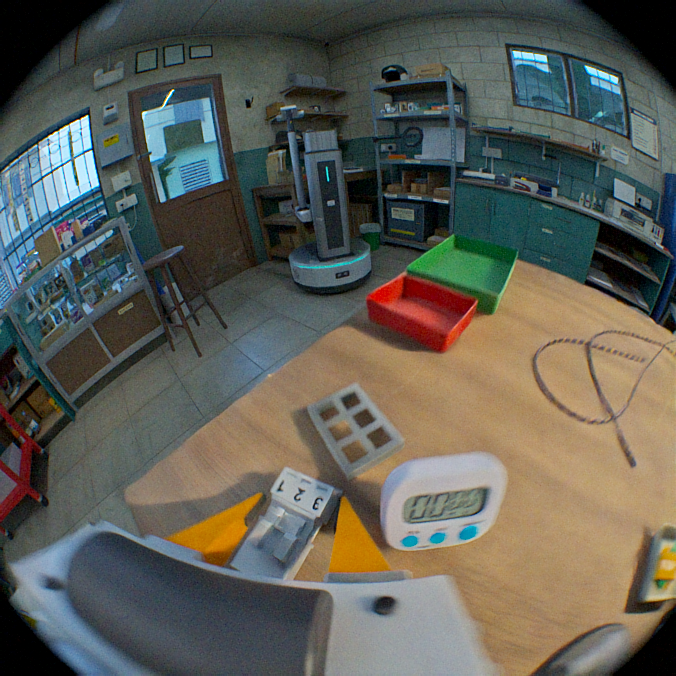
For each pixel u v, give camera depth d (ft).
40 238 2.155
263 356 4.695
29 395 2.808
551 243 4.354
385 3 2.377
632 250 3.455
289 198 8.125
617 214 2.971
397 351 0.805
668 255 2.028
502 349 0.760
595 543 0.263
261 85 5.039
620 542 0.226
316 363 0.800
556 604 0.202
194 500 0.479
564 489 0.392
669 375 0.489
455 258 1.325
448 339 0.735
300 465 0.549
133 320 4.613
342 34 4.509
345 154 8.553
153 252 5.535
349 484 0.506
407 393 0.677
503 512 0.401
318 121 7.236
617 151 2.477
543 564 0.286
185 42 2.400
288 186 5.915
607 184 3.351
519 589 0.265
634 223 2.697
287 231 8.159
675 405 0.389
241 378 4.304
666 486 0.235
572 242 3.948
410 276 0.990
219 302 6.635
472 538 0.352
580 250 3.889
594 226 3.342
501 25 1.852
